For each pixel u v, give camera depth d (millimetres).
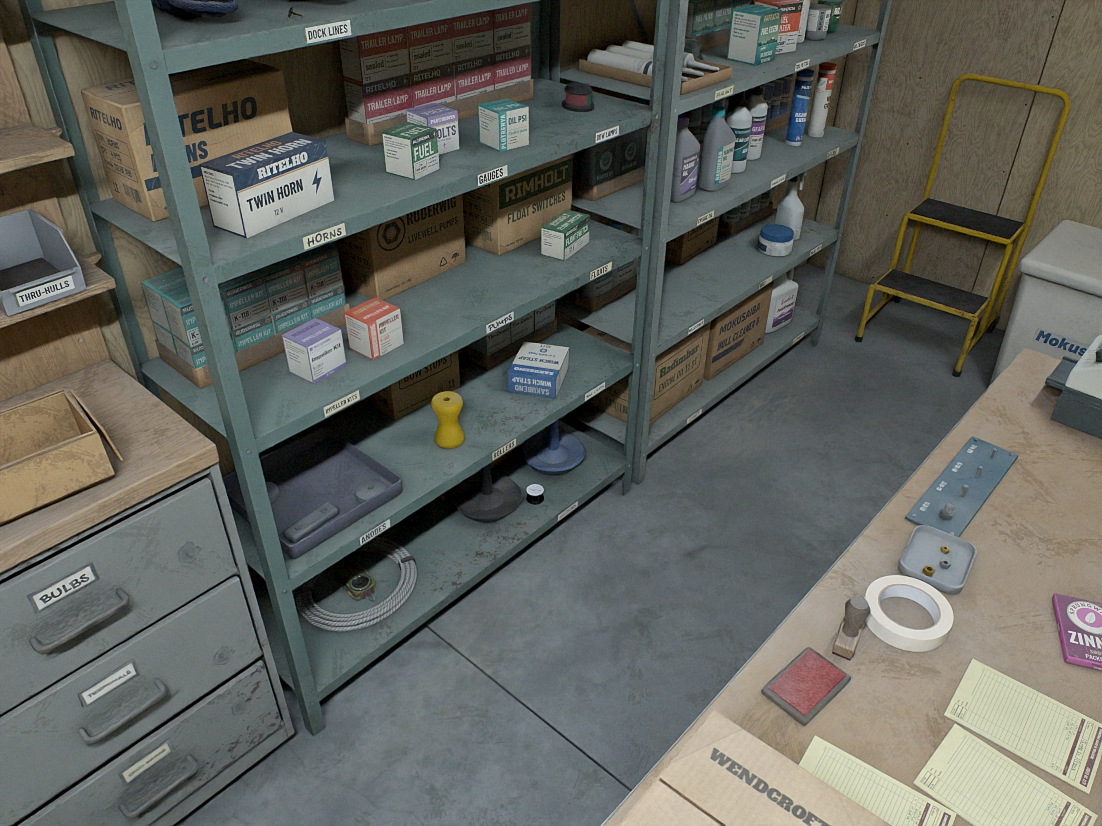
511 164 1733
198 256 1298
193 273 1303
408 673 2151
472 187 1677
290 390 1651
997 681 1069
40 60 1360
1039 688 1064
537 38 2182
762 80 2334
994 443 1475
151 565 1441
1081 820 921
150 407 1531
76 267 1376
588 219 2173
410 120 1738
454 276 2051
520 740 2002
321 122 1823
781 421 3047
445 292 1984
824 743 997
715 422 3037
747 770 808
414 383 2171
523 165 1760
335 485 1967
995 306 3567
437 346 1789
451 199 1985
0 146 1297
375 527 1870
